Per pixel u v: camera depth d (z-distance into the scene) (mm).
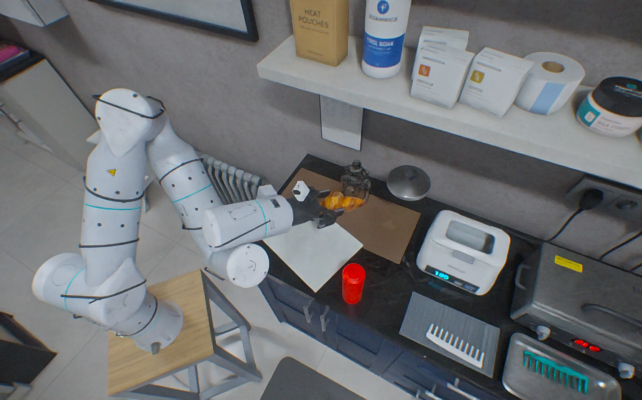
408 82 664
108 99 573
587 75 617
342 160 1191
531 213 939
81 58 1613
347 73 695
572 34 581
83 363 1658
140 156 638
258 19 898
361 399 1503
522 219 973
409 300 881
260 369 1602
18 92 1749
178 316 1013
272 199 738
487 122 579
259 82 1093
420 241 989
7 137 2794
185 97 1403
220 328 1598
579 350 767
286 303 1282
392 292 897
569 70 553
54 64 1836
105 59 1499
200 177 718
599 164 518
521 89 579
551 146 536
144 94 1570
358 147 1059
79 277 649
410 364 1007
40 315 1822
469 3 623
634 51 557
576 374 746
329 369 1588
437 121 607
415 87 616
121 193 623
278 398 1518
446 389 1021
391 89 653
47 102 1886
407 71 688
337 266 951
